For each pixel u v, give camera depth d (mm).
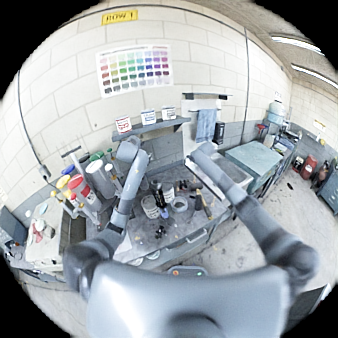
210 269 1056
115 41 291
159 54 479
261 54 652
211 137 1054
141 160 398
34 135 331
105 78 445
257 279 79
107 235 298
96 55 302
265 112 1392
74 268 100
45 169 481
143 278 100
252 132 1509
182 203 811
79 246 156
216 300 70
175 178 1017
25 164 343
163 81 630
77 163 436
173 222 684
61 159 565
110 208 683
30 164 383
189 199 833
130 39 324
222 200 825
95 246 199
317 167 1582
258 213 277
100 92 487
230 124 1188
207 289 84
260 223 244
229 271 992
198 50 537
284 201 1583
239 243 1246
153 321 52
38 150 402
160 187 491
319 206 1195
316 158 1559
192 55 559
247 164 1033
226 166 1214
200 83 751
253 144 1374
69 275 90
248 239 1259
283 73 996
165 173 1079
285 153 1301
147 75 558
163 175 1059
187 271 898
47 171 503
